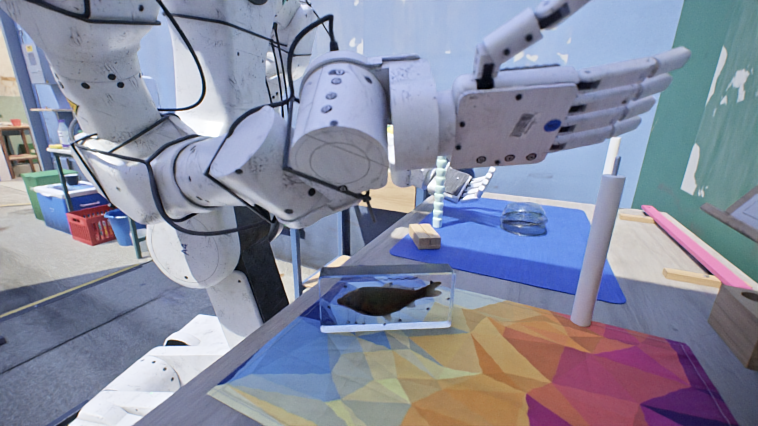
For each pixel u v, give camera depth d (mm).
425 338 378
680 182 900
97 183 409
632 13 1140
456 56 1429
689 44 979
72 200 2617
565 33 1238
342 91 239
